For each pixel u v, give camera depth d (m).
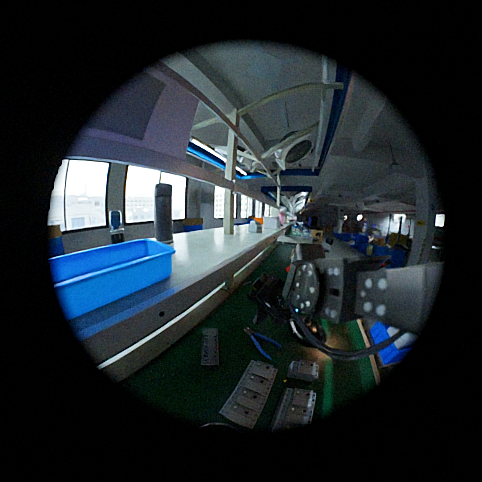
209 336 0.289
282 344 0.280
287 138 0.657
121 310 0.060
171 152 0.211
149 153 0.161
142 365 0.118
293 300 0.129
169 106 0.144
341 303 0.054
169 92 0.117
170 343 0.231
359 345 0.182
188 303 0.129
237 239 0.444
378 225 6.918
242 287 0.646
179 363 0.178
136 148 0.130
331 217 19.177
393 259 1.619
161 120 0.149
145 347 0.179
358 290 0.053
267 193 3.365
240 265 0.264
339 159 1.968
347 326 0.285
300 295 0.109
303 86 0.226
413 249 1.191
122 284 0.076
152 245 0.181
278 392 0.119
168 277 0.143
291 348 0.259
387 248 1.894
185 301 0.124
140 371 0.101
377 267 0.055
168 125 0.171
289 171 1.474
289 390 0.108
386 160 1.196
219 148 0.875
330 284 0.073
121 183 1.587
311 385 0.119
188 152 0.851
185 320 0.348
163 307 0.094
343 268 0.061
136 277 0.093
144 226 2.383
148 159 0.164
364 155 1.500
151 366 0.133
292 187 2.453
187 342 0.262
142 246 0.189
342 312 0.052
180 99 0.155
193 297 0.137
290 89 0.257
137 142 0.128
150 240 0.187
